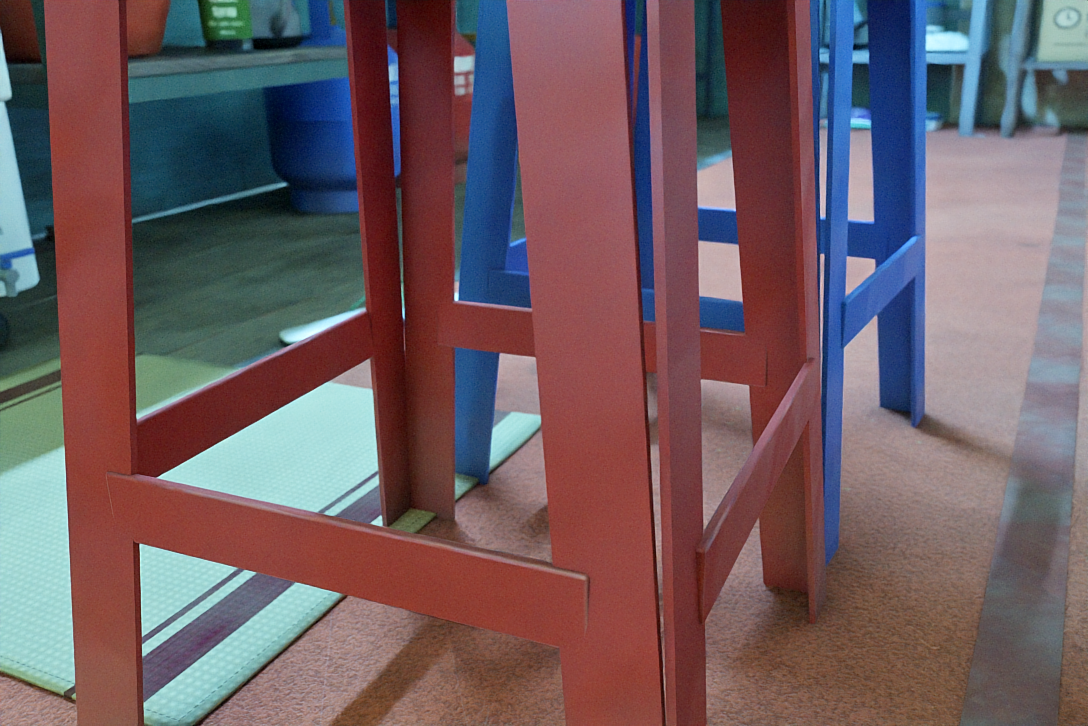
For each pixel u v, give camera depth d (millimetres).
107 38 410
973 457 894
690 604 391
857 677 610
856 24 2992
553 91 338
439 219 702
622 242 341
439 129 675
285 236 1799
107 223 434
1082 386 1048
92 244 441
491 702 596
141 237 1817
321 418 1000
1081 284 1403
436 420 773
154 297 1439
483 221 804
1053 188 2084
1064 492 826
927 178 2226
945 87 3122
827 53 2961
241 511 440
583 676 390
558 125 340
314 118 1899
